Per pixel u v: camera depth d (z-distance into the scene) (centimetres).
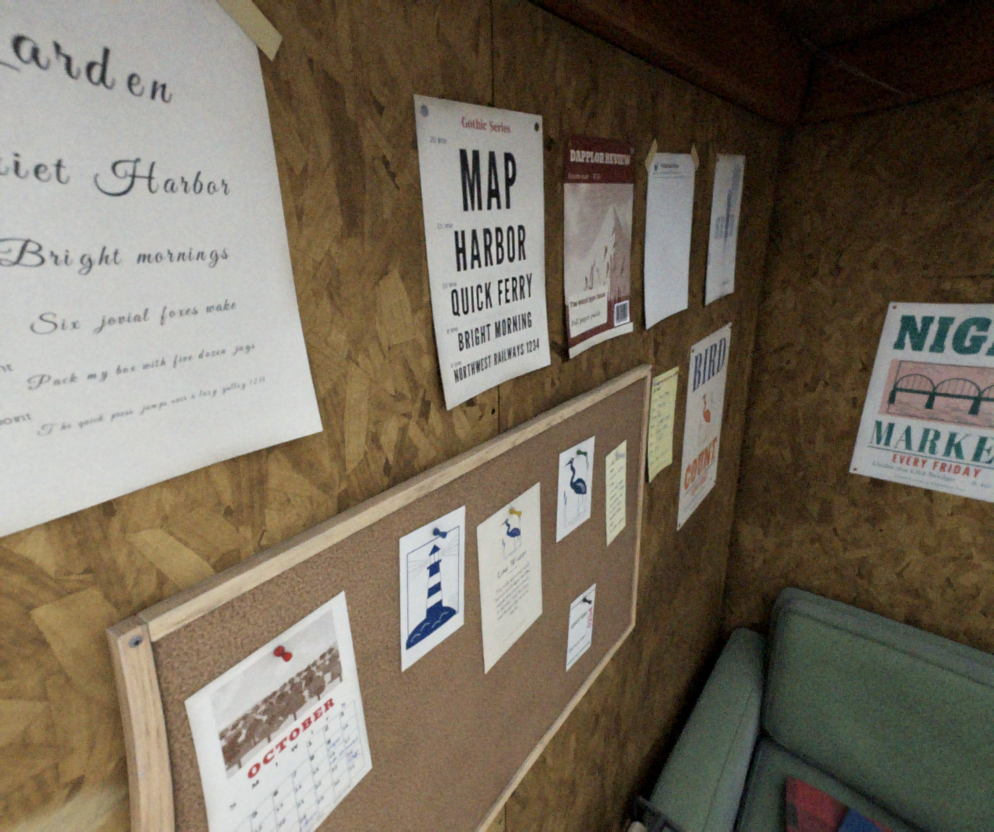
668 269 106.1
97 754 39.8
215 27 37.5
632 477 107.1
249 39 39.2
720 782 142.7
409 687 63.0
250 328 42.0
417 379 57.3
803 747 163.3
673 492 133.3
